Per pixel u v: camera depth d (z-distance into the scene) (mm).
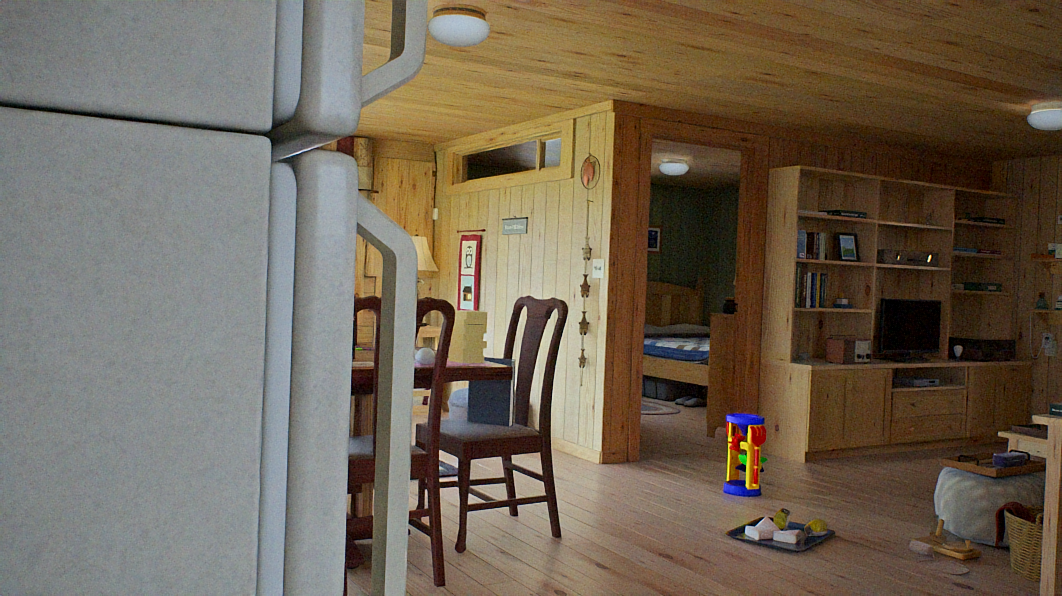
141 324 566
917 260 6464
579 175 5750
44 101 536
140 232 564
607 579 3362
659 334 9348
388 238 676
